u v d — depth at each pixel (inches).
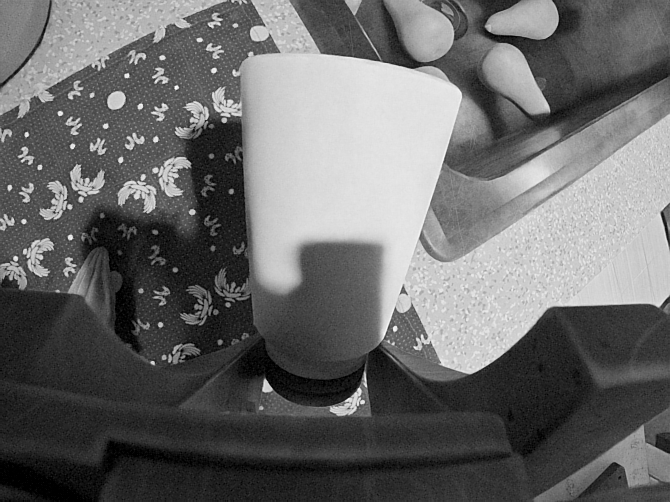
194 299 8.28
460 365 9.95
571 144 10.64
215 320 8.41
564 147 10.56
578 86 19.02
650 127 11.96
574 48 18.05
